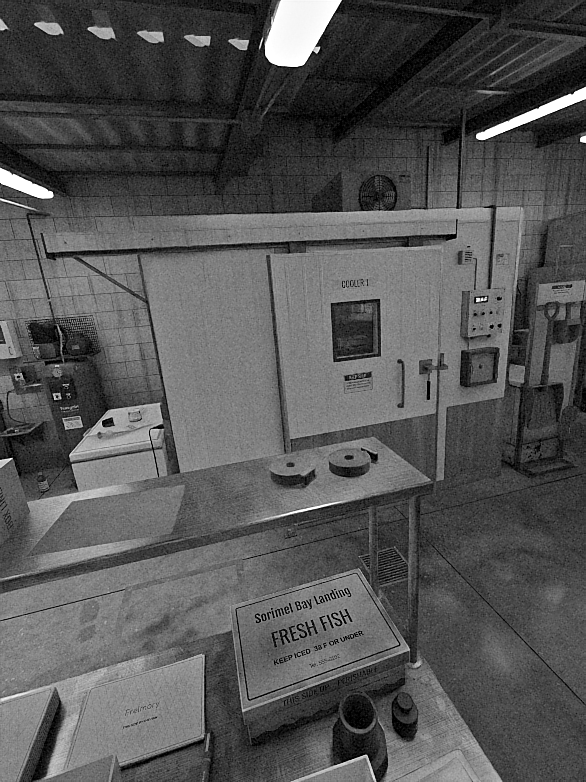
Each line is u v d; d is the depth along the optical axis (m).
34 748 0.756
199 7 1.218
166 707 0.840
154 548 0.618
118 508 0.738
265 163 4.103
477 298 2.706
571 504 2.832
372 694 0.829
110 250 2.070
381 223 2.347
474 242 2.681
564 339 2.975
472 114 4.155
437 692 0.832
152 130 2.536
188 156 3.235
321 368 2.512
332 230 2.275
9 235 3.649
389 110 3.879
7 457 4.147
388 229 2.369
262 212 4.222
